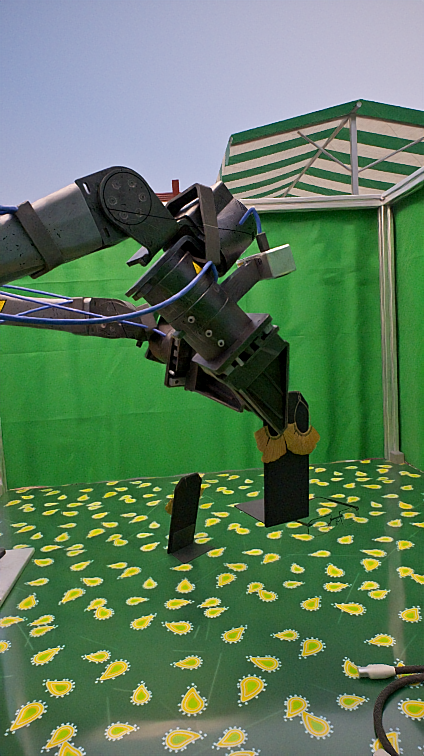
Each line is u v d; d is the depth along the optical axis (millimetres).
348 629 597
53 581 763
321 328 1298
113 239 402
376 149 3247
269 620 626
